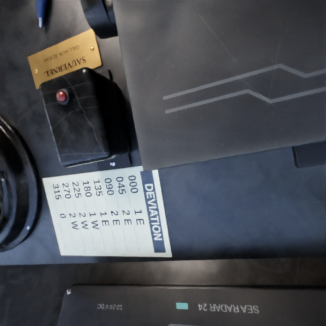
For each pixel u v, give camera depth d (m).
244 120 0.091
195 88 0.097
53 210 0.229
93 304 0.186
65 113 0.145
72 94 0.141
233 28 0.091
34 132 0.219
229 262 0.184
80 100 0.140
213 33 0.093
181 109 0.099
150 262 0.208
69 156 0.151
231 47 0.091
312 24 0.082
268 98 0.088
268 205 0.168
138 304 0.174
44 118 0.212
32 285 0.240
